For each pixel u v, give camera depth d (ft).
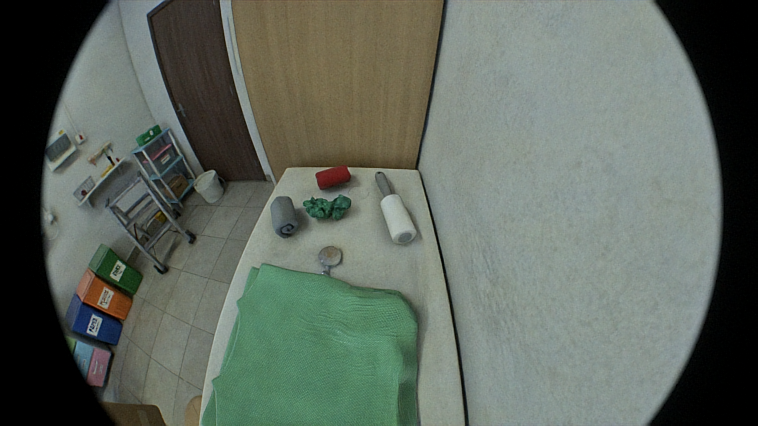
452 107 1.100
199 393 1.611
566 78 0.289
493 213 0.713
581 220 0.305
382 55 1.215
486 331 0.651
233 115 4.245
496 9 0.463
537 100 0.418
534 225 0.477
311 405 0.527
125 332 1.535
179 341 2.175
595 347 0.189
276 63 1.176
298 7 0.863
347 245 1.224
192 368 1.908
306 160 1.949
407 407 0.557
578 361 0.217
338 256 1.129
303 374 0.624
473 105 0.833
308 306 0.858
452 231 1.139
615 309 0.174
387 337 0.700
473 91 0.813
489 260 0.719
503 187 0.646
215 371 0.552
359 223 1.361
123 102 1.974
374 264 1.141
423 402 0.606
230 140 4.836
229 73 3.292
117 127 2.016
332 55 1.194
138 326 1.867
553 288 0.369
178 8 1.455
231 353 0.632
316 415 0.500
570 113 0.308
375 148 1.876
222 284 3.420
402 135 1.769
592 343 0.201
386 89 1.433
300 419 0.476
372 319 0.740
